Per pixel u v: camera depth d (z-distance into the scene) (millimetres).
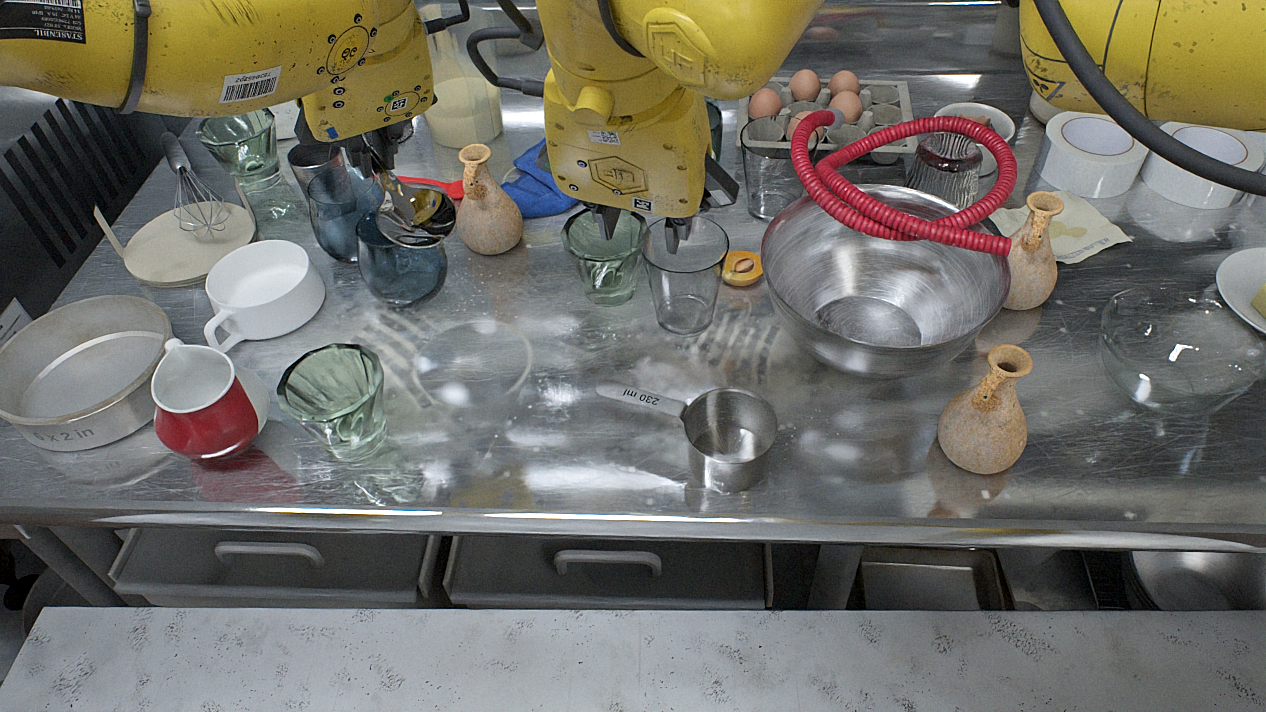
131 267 950
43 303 1033
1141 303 872
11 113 981
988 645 738
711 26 335
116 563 915
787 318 763
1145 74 262
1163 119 282
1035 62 282
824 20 1150
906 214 785
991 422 693
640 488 737
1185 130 1003
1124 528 697
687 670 732
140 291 933
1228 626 743
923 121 928
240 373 737
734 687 720
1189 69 253
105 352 868
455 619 770
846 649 740
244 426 735
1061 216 966
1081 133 1037
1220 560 1313
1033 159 1048
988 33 1153
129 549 934
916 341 842
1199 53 249
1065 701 704
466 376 832
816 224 866
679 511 720
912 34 1159
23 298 1002
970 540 712
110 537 924
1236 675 713
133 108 396
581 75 443
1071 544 710
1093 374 809
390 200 735
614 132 496
